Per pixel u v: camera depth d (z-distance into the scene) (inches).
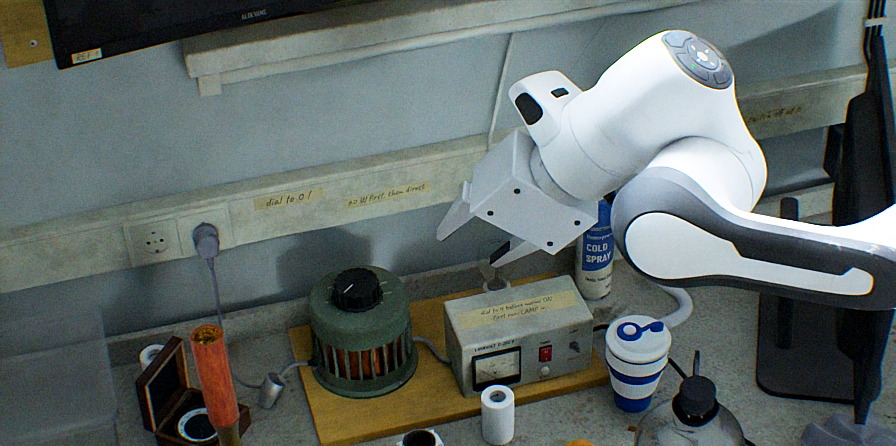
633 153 44.43
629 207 41.38
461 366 69.69
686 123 43.12
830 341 73.65
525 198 47.34
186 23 56.64
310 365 72.29
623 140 43.94
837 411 69.93
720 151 42.98
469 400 70.77
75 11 54.04
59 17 53.88
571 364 71.63
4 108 63.86
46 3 53.29
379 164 71.64
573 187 45.87
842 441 66.60
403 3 65.55
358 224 75.15
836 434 67.51
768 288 40.66
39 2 60.31
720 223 40.27
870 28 77.64
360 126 71.15
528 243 50.69
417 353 73.54
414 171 72.46
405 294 70.48
